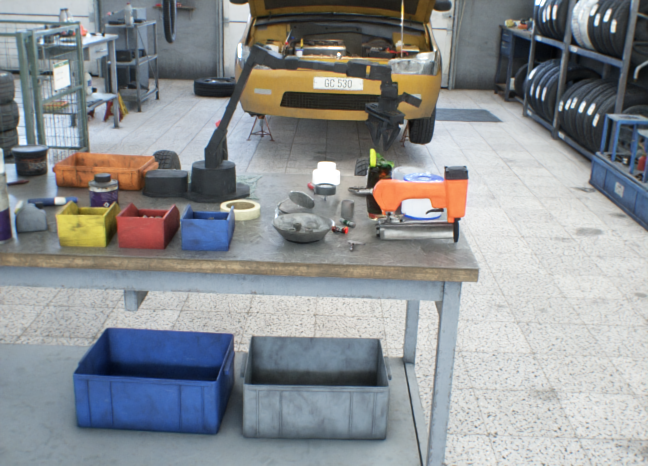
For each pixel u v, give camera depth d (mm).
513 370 2975
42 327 3194
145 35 9120
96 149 6335
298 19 6199
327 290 1749
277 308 3452
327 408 2087
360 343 2354
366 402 2083
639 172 5142
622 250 4360
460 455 2433
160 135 6950
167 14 8018
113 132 7008
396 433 2161
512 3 10142
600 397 2802
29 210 1797
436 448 1878
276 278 1741
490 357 3071
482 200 5252
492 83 10489
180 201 2097
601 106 5977
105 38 6599
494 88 10511
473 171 6037
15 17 10222
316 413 2091
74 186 2189
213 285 1748
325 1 6027
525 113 8538
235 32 10251
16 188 2166
